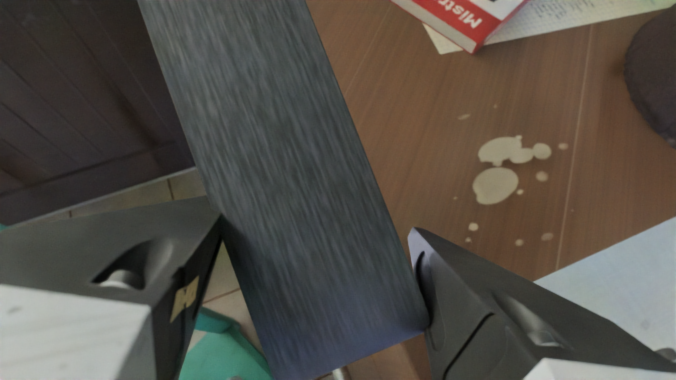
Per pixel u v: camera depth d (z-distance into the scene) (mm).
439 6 281
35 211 1045
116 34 680
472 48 274
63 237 63
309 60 98
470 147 244
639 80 257
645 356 65
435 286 95
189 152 1089
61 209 1086
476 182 233
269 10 98
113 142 946
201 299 87
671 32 243
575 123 257
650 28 264
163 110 898
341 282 93
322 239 94
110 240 66
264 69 97
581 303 204
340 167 96
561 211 228
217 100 96
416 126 249
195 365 811
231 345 832
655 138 255
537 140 249
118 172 1040
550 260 215
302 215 94
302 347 92
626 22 304
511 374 61
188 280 68
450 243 109
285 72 97
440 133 248
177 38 97
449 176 234
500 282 87
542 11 303
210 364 813
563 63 280
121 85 801
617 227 225
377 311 93
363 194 96
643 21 306
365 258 94
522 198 230
